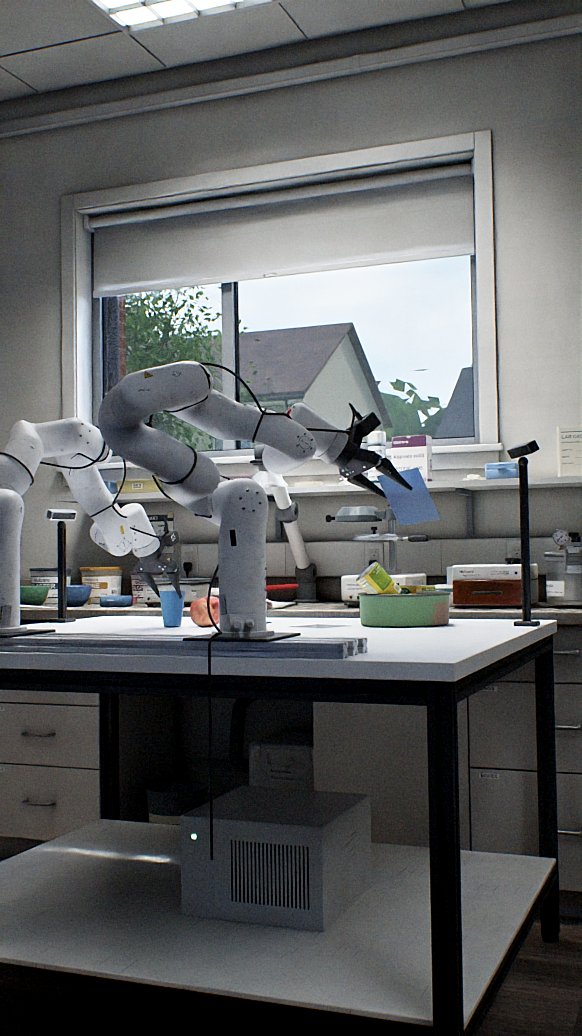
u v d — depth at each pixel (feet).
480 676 7.368
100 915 8.585
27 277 15.356
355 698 6.657
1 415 15.443
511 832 10.668
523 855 10.620
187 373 6.883
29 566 15.195
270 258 14.347
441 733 6.489
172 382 6.817
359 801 8.999
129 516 9.470
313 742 11.445
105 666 7.271
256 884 8.339
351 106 13.671
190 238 14.791
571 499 12.545
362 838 9.032
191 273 14.764
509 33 12.841
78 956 7.709
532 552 12.541
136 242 15.094
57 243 15.192
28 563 15.202
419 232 13.621
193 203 14.660
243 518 7.085
